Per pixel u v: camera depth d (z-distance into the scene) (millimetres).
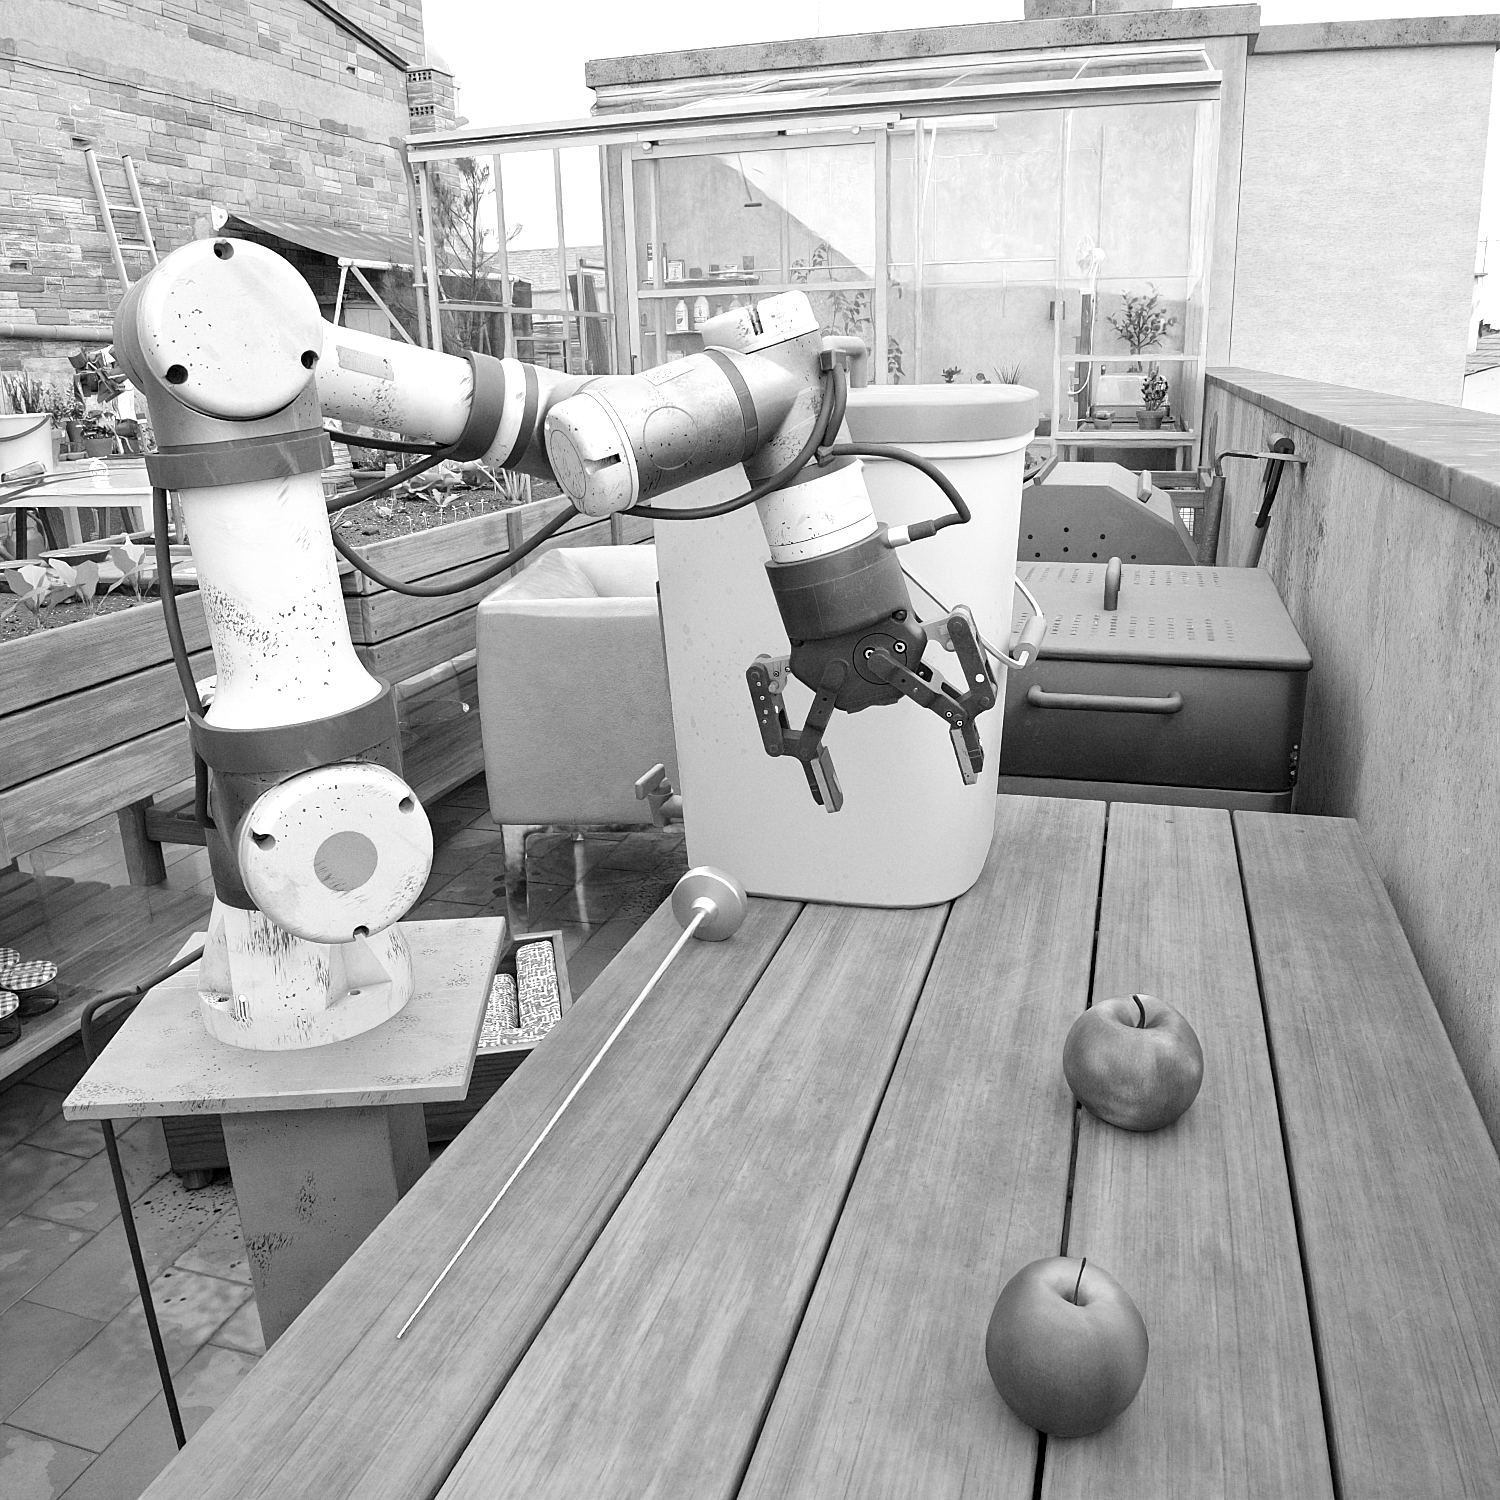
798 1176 639
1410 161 6641
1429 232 6713
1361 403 2036
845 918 933
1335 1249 571
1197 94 4580
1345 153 6720
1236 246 6576
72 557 2505
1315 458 1703
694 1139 672
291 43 11020
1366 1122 666
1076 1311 463
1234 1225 591
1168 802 1317
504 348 13306
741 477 860
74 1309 1580
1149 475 2861
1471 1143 644
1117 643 1314
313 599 586
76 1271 1650
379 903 613
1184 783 1308
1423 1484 446
